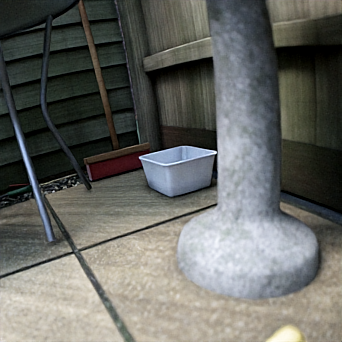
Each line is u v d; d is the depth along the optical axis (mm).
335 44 444
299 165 733
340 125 565
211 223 544
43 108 928
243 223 490
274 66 365
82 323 506
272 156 428
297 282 448
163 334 446
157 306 505
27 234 914
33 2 700
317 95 588
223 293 491
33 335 503
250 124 408
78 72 1294
